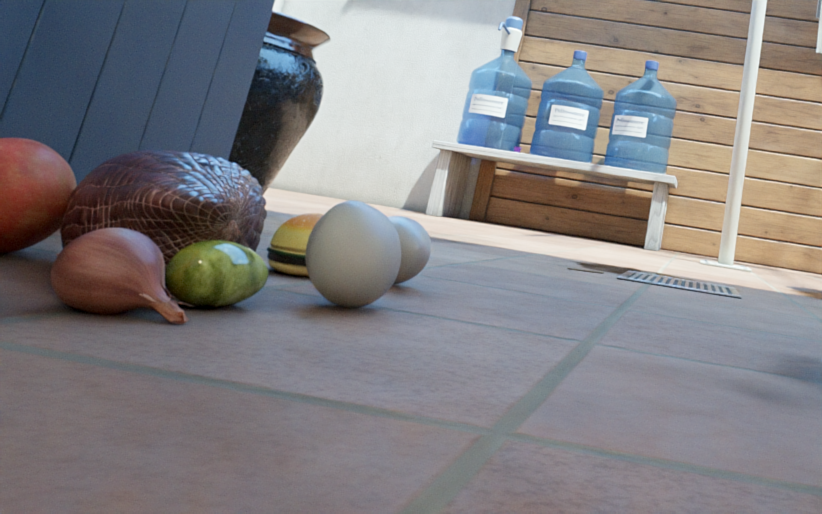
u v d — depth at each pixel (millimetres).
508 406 332
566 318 640
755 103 3301
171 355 330
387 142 3322
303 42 1400
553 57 3394
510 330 535
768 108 3293
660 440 316
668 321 729
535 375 402
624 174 2910
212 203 449
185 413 259
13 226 506
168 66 815
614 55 3384
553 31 3425
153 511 185
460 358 416
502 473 248
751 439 340
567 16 3441
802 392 471
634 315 735
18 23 614
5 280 436
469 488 231
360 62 3422
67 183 541
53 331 340
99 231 393
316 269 502
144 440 230
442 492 225
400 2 3488
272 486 211
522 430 300
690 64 3358
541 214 3218
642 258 2041
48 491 187
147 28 771
